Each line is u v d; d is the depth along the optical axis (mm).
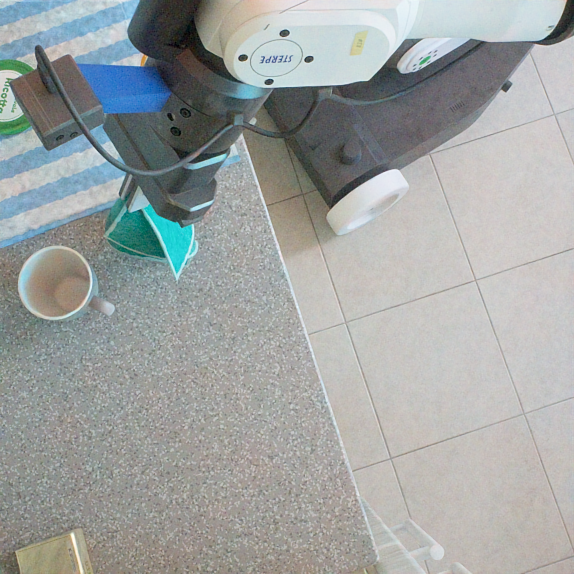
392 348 1783
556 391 1766
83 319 880
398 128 1692
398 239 1825
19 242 895
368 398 1765
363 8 452
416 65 1597
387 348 1783
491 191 1843
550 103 1878
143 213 699
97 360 872
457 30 514
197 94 513
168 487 849
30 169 905
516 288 1805
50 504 847
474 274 1811
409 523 1369
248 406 863
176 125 540
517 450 1745
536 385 1768
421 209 1837
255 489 849
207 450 856
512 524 1719
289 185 1847
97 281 839
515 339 1785
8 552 839
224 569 835
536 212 1834
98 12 936
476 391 1767
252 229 896
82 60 926
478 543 1713
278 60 468
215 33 469
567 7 516
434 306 1799
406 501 1728
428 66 1715
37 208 897
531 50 1900
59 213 896
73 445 857
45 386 868
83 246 894
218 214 899
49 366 872
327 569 835
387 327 1791
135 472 852
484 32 520
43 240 895
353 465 1741
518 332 1788
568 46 1902
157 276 888
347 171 1632
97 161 906
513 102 1879
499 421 1755
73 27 933
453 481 1734
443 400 1764
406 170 1852
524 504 1726
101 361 872
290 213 1836
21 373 870
